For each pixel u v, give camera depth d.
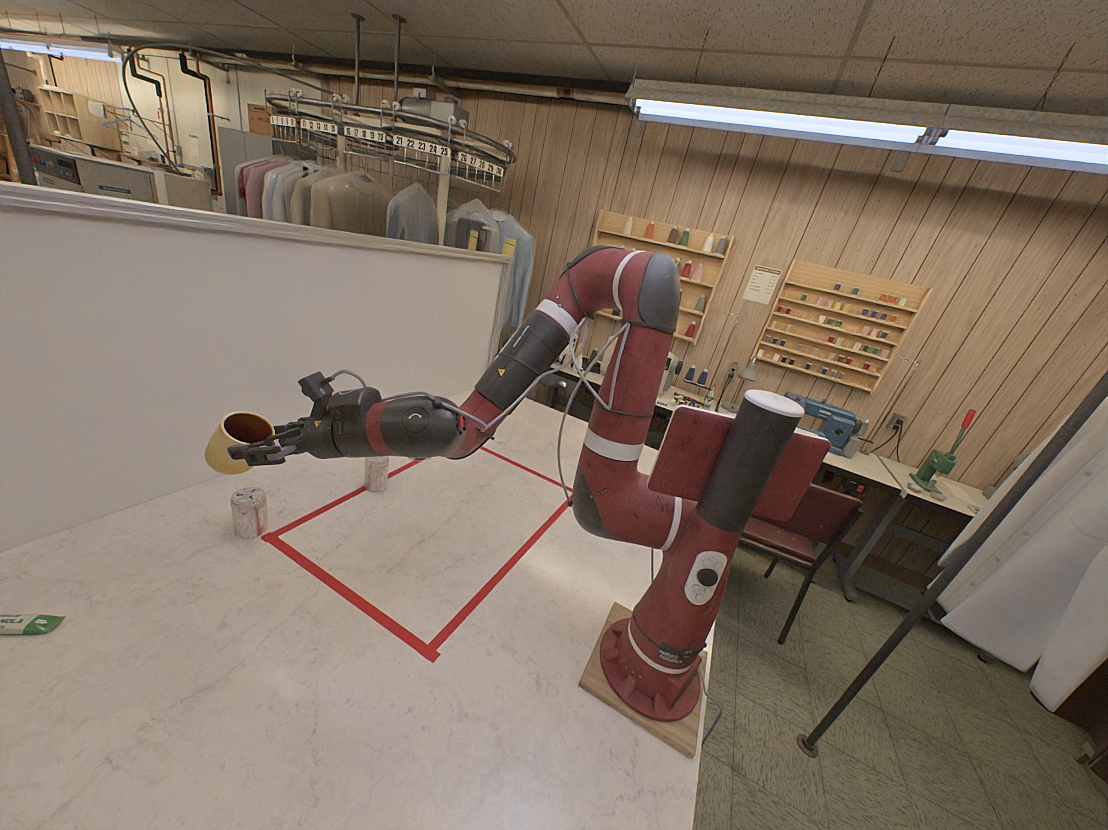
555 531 1.151
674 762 0.676
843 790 1.369
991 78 1.564
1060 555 0.940
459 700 0.690
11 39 4.204
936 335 2.174
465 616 0.839
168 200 2.641
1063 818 1.446
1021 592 0.995
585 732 0.687
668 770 0.663
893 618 2.232
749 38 1.683
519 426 1.732
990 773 1.539
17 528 0.756
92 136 4.773
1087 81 1.456
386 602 0.828
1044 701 0.871
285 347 1.089
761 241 2.398
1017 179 1.892
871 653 1.961
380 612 0.805
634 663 0.746
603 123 2.588
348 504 1.066
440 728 0.646
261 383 1.066
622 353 0.631
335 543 0.938
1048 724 1.808
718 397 2.756
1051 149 1.402
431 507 1.128
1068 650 0.870
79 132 4.856
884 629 2.135
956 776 1.499
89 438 0.801
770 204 2.328
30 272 0.662
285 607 0.772
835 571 2.515
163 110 4.326
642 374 0.632
